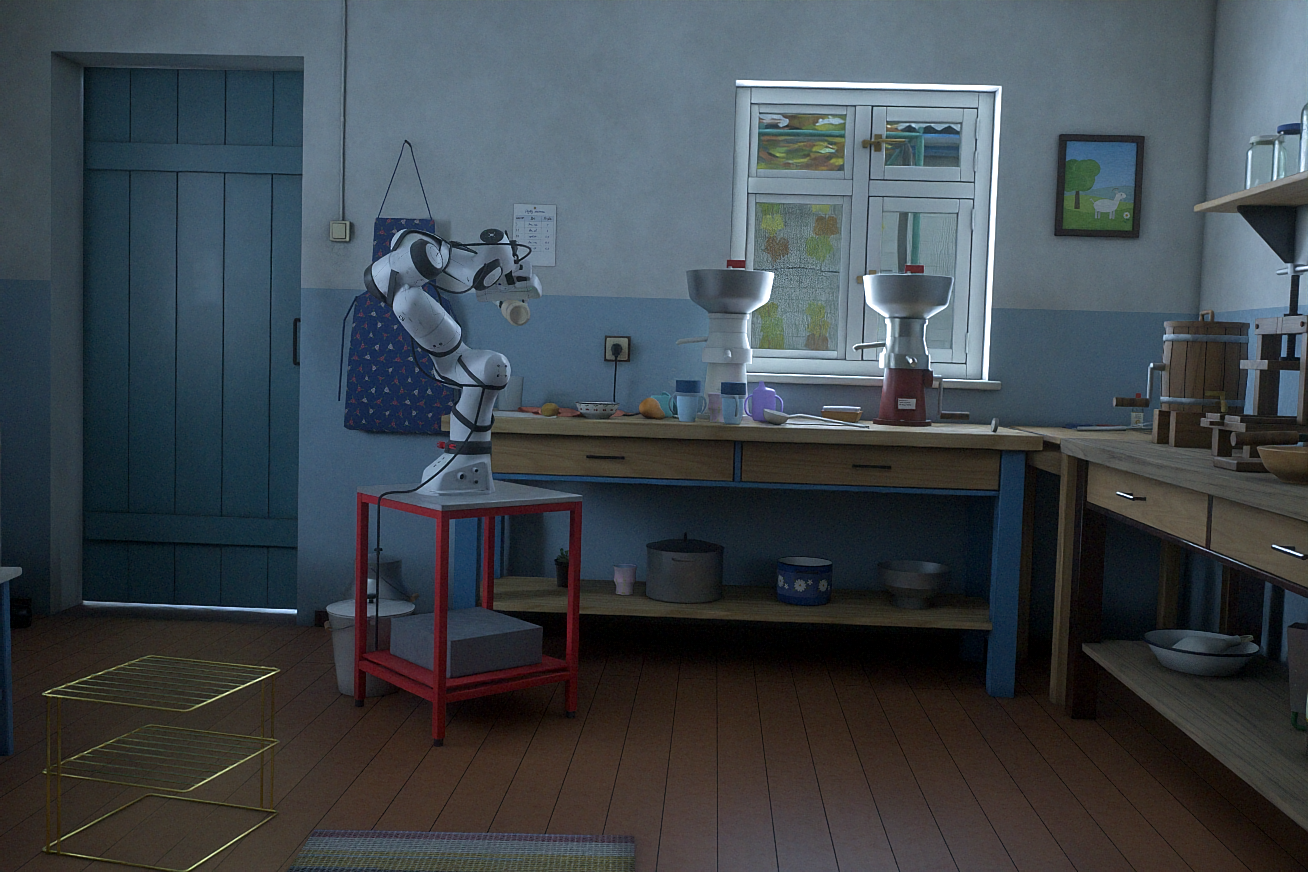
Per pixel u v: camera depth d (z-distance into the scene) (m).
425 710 3.407
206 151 4.485
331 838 2.492
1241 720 2.773
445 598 3.082
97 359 4.570
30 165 4.330
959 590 4.271
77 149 4.502
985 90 4.243
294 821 2.589
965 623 3.736
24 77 4.313
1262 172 3.724
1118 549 4.238
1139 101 4.146
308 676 3.717
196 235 4.525
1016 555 3.697
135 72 4.500
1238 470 2.551
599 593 4.002
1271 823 2.751
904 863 2.470
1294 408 3.468
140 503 4.595
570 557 3.352
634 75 4.217
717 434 3.677
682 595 3.878
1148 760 3.167
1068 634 3.648
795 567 3.898
